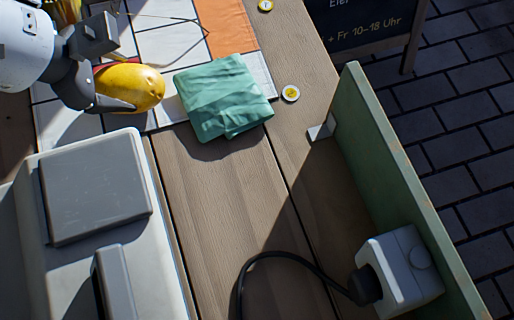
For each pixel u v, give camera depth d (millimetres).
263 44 923
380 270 640
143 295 548
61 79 706
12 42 620
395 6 1746
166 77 876
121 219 571
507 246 1713
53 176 588
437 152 1846
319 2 1623
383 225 755
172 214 774
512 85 1997
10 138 811
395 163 675
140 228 579
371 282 651
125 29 914
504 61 2045
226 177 805
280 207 790
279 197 797
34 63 644
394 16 1774
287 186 808
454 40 2078
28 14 644
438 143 1862
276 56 913
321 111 870
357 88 722
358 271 660
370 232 783
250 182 804
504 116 1935
